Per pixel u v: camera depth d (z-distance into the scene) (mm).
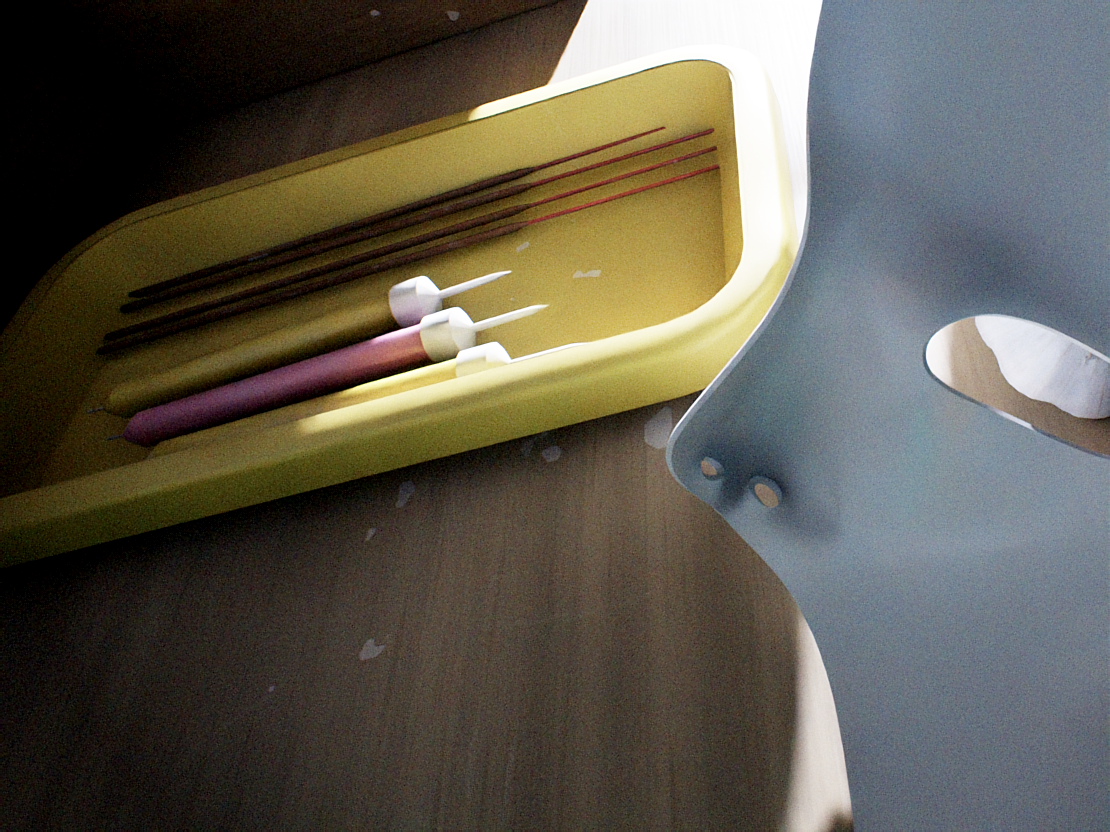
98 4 385
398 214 317
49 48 379
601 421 238
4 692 230
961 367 219
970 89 177
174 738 208
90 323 315
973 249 173
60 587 249
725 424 196
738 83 284
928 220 177
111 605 240
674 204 286
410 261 297
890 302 172
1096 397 180
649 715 183
